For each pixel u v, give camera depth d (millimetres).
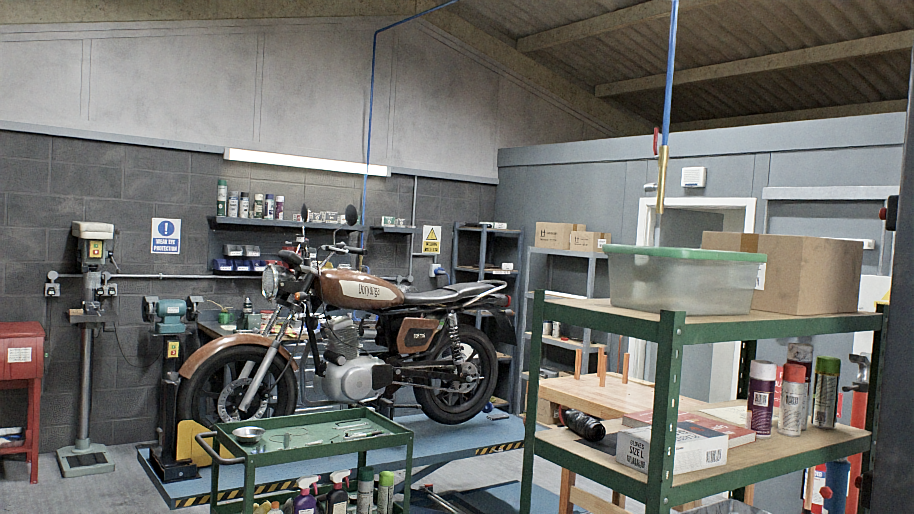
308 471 3249
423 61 6345
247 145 5454
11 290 4630
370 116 5976
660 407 1412
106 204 4921
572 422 1761
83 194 4833
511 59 6920
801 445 1788
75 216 4814
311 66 5729
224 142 5350
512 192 6727
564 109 7376
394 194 6268
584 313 1593
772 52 6052
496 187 6932
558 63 7399
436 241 6564
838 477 2344
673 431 1415
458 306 3915
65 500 4073
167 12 5053
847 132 4164
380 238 6217
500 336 4323
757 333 1570
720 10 5593
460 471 4969
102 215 4911
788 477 4427
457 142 6630
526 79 7035
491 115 6840
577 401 3625
